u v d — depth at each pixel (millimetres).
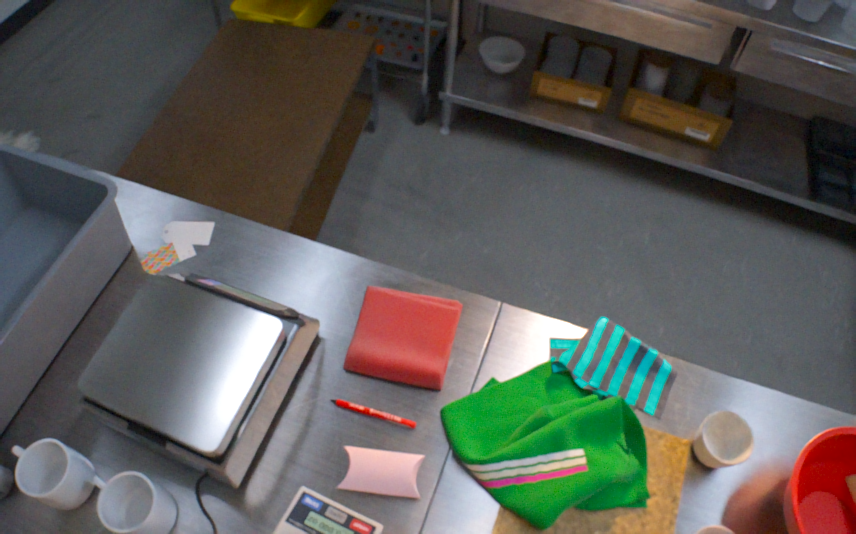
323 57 2098
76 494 780
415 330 970
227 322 824
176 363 787
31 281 1012
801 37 1594
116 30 2940
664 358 958
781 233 2258
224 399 761
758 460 860
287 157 1819
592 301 2069
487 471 823
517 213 2281
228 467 757
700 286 2110
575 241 2212
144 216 1104
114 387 764
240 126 1894
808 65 1628
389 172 2386
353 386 925
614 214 2289
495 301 1015
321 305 1004
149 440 766
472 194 2329
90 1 3107
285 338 852
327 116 1923
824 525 799
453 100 2342
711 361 1942
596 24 1837
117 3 3088
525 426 866
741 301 2077
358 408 894
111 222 969
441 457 865
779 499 826
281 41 2152
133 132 2505
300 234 2005
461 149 2465
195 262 1048
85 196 1005
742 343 1981
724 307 2062
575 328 988
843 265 2176
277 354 838
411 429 888
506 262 2154
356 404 901
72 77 2725
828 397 1866
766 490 834
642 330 2007
